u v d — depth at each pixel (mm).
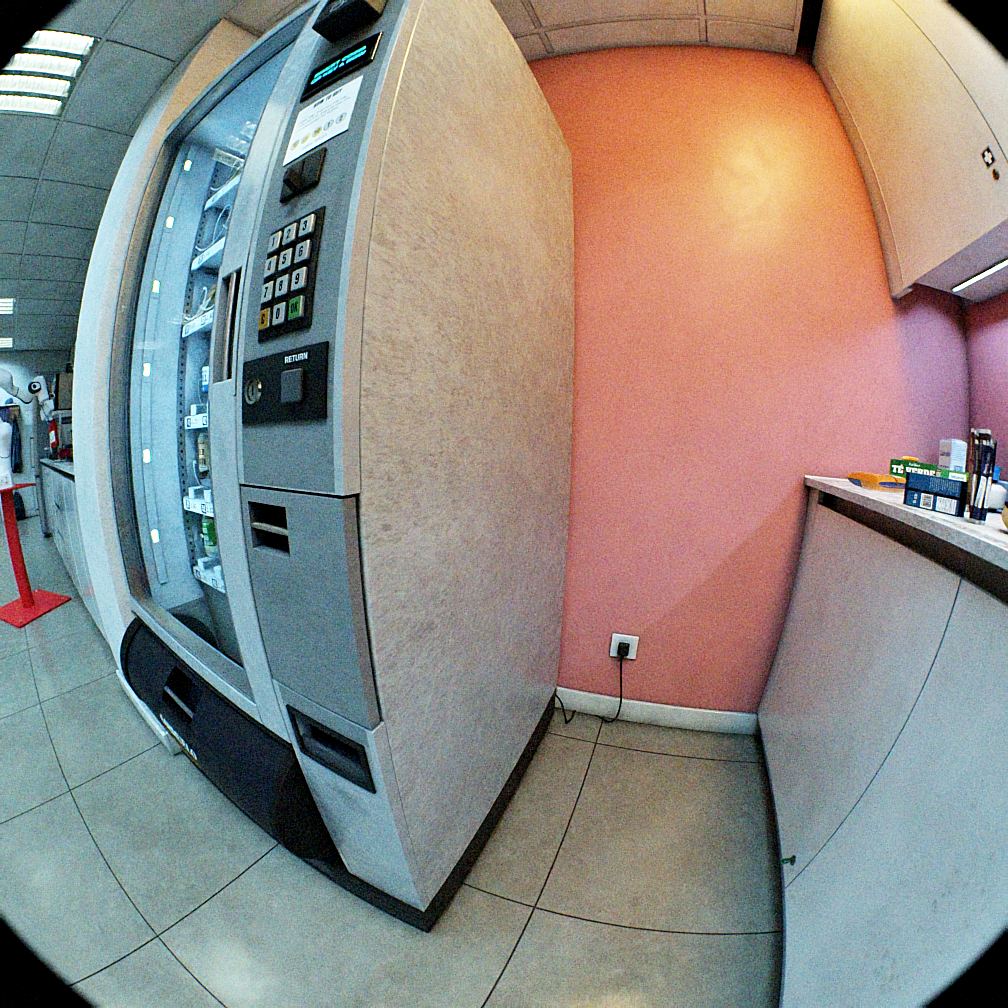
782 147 714
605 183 959
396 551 373
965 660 230
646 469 1065
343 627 326
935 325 640
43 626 1065
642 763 971
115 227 537
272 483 336
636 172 916
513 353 609
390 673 369
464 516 502
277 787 395
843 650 576
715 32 586
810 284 798
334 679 347
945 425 679
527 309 653
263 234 309
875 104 363
